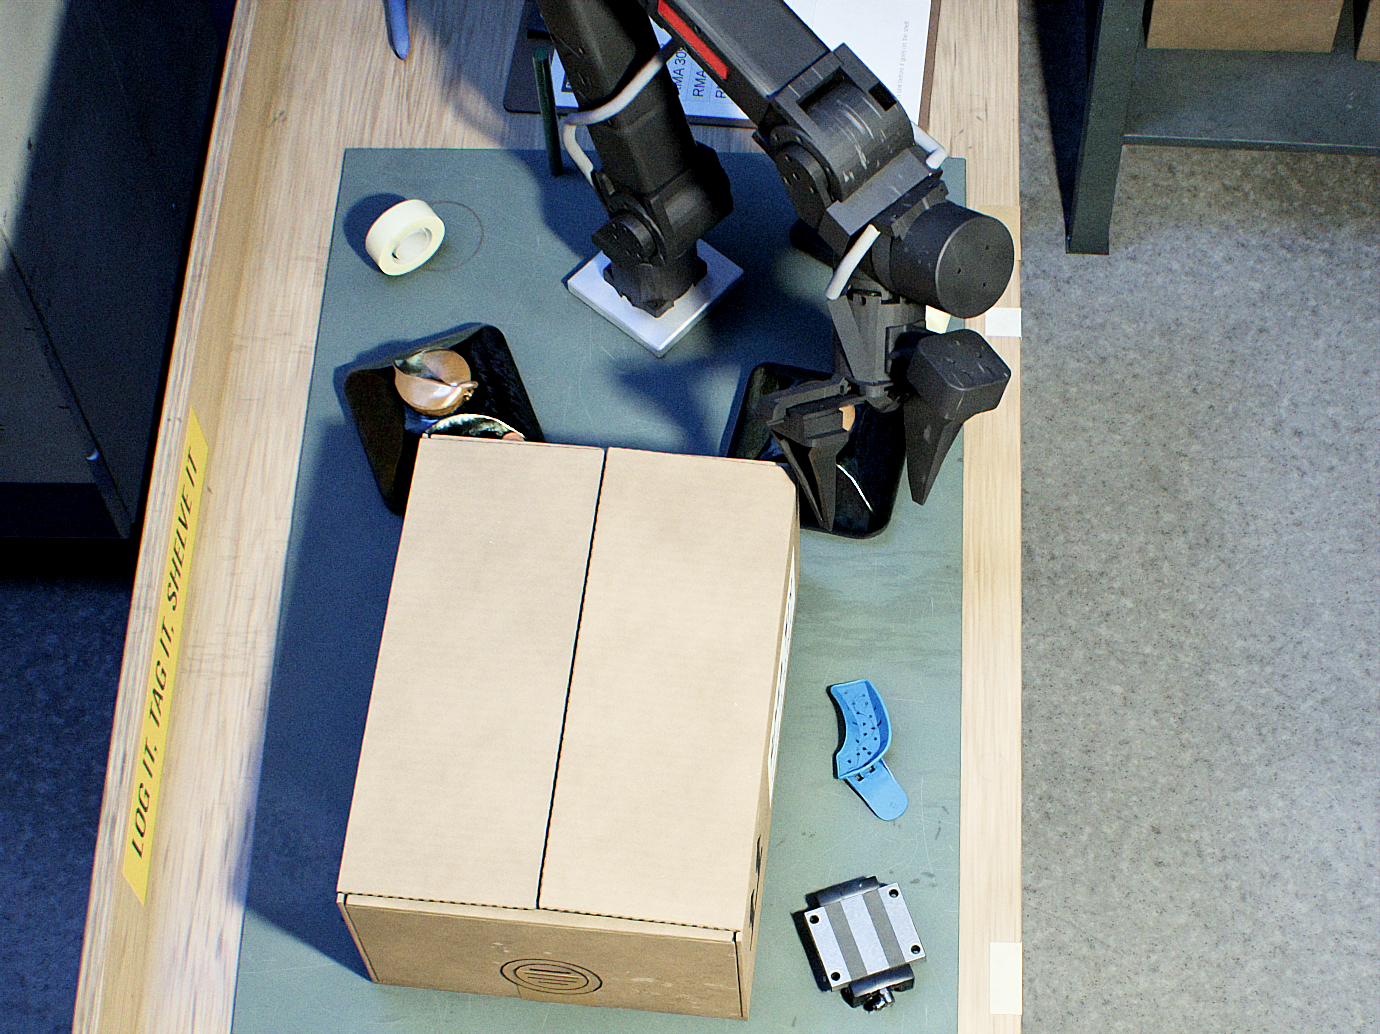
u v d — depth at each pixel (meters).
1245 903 2.687
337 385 1.904
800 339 1.928
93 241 2.492
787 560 1.697
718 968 1.635
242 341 1.922
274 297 1.937
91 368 2.510
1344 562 2.845
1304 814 2.728
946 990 1.733
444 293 1.938
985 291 1.588
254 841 1.762
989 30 2.050
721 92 2.015
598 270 1.933
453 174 1.981
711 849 1.606
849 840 1.773
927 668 1.825
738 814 1.616
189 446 1.811
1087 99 2.776
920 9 2.052
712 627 1.664
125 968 1.683
